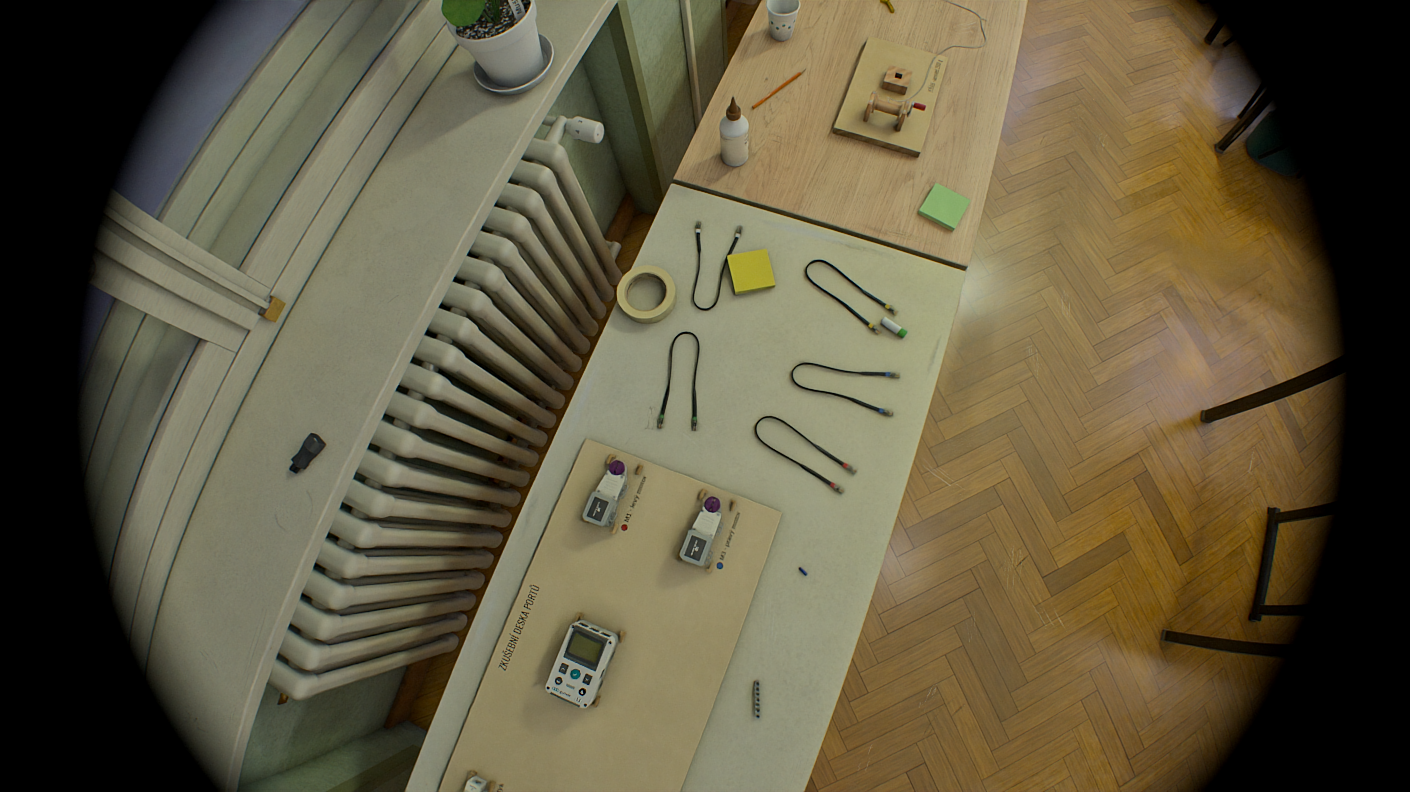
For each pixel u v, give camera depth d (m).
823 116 1.115
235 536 0.750
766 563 0.890
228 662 0.700
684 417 0.963
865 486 0.913
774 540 0.899
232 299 0.736
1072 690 1.425
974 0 1.188
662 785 0.799
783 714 0.828
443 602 1.292
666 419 0.964
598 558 0.897
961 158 1.070
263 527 0.751
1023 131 1.912
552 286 1.361
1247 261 1.729
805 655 0.850
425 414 0.985
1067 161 1.870
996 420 1.642
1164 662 1.421
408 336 0.817
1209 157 1.850
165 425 0.689
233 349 0.764
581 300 1.558
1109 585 1.493
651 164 1.614
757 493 0.921
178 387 0.703
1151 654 1.430
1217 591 1.458
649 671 0.846
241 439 0.790
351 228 0.878
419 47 0.894
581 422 0.972
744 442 0.945
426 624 1.261
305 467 0.766
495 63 0.862
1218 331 1.670
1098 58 1.995
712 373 0.982
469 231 0.865
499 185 0.896
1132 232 1.782
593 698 0.813
